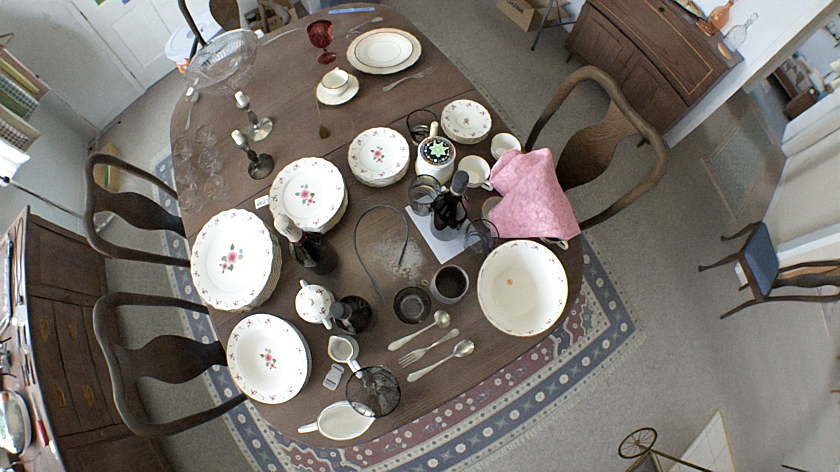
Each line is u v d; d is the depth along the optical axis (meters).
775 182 1.960
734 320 1.535
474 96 1.003
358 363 0.765
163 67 1.920
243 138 0.760
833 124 1.308
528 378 1.456
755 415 1.287
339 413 0.712
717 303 1.575
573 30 1.755
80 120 1.597
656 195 1.785
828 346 1.401
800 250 1.011
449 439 1.361
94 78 1.444
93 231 0.593
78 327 0.915
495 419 1.394
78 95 1.419
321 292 0.732
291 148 0.930
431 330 0.795
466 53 2.043
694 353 1.478
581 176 1.015
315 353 0.767
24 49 0.771
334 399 0.735
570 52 1.916
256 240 0.768
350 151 0.860
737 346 1.476
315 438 0.699
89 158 0.650
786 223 1.391
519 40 2.124
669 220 1.738
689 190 1.819
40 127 1.158
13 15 0.567
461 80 1.022
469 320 0.804
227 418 1.326
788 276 1.361
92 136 1.816
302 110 0.972
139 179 1.713
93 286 1.155
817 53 2.255
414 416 0.730
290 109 0.973
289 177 0.833
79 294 1.016
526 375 1.460
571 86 0.869
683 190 1.814
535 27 2.142
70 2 0.836
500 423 1.387
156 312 1.467
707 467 1.206
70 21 0.937
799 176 1.595
